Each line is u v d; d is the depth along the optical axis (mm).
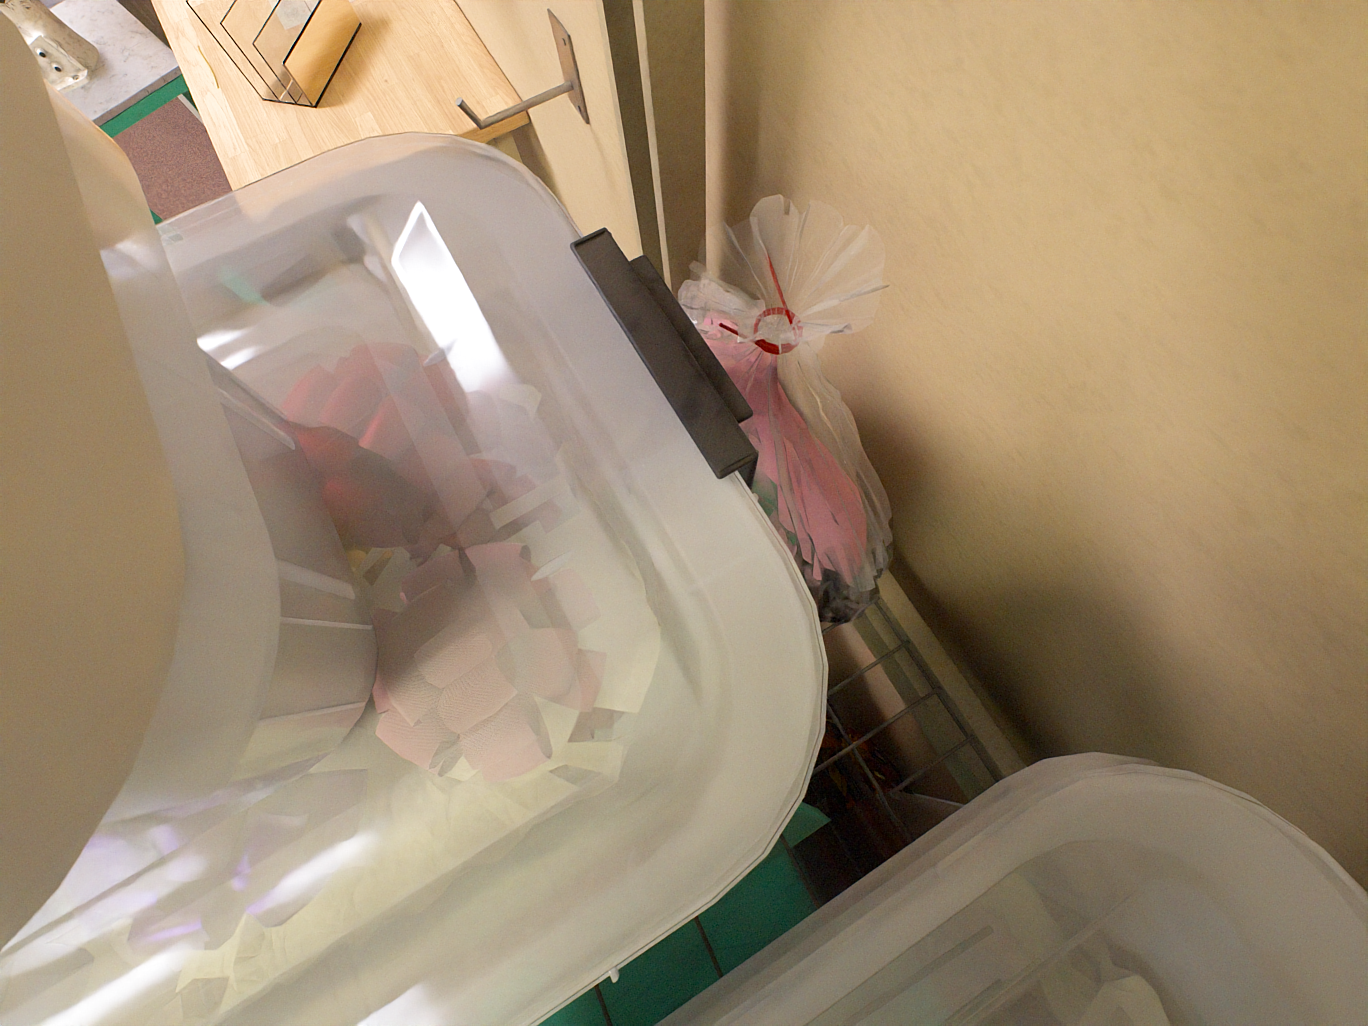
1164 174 214
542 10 752
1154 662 351
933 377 404
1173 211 217
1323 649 252
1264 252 199
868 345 458
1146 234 230
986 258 308
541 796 313
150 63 1284
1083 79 222
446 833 306
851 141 356
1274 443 227
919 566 587
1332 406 204
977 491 427
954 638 600
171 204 2229
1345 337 191
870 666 532
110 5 1345
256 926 298
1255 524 251
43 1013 250
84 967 264
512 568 275
